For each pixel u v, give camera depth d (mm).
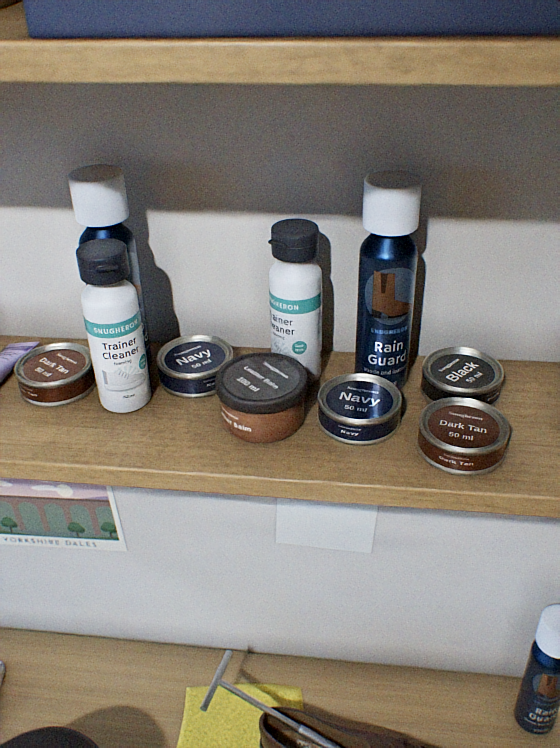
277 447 639
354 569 948
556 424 657
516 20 374
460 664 1028
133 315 640
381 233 612
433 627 992
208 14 386
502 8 372
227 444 644
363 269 641
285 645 1054
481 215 668
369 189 601
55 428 668
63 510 953
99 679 1036
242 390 633
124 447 644
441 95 615
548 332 725
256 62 389
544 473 605
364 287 648
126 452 638
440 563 922
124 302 627
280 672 1039
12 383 729
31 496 946
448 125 627
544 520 861
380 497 603
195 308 760
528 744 945
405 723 973
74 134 673
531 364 736
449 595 953
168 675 1039
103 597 1045
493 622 971
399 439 644
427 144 638
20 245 744
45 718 989
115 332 635
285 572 967
